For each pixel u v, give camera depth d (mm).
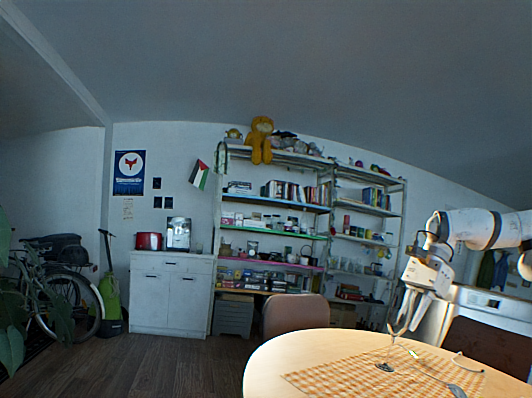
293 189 2279
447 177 2130
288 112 2090
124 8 971
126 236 3224
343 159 2510
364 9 634
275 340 712
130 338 2615
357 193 2593
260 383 484
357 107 1601
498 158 1202
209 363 2155
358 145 2353
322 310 993
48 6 887
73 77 1697
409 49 743
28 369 1867
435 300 956
